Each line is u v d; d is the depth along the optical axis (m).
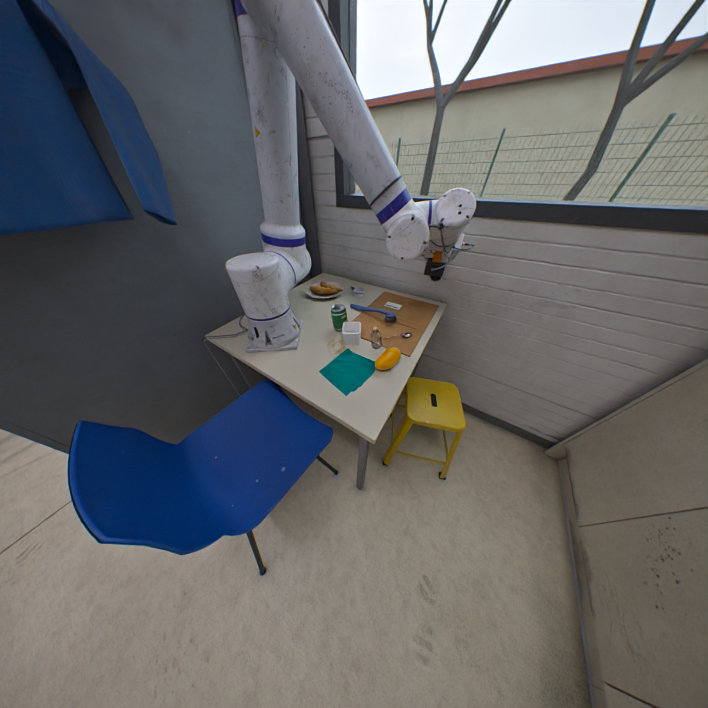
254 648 0.684
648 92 5.140
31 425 0.576
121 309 0.645
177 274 0.735
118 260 0.602
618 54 4.944
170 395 0.865
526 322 0.857
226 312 0.942
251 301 0.609
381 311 0.849
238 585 0.789
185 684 0.637
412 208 0.449
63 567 0.832
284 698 0.618
